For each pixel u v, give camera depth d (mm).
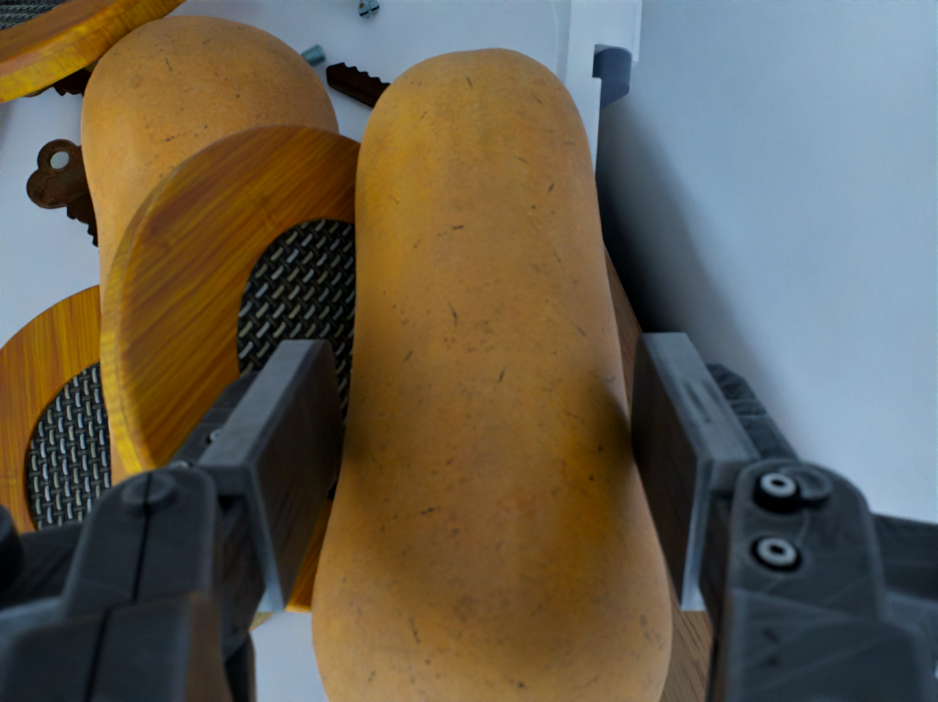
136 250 106
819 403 252
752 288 272
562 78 174
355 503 103
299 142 138
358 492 104
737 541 60
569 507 95
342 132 200
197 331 112
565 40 176
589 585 91
